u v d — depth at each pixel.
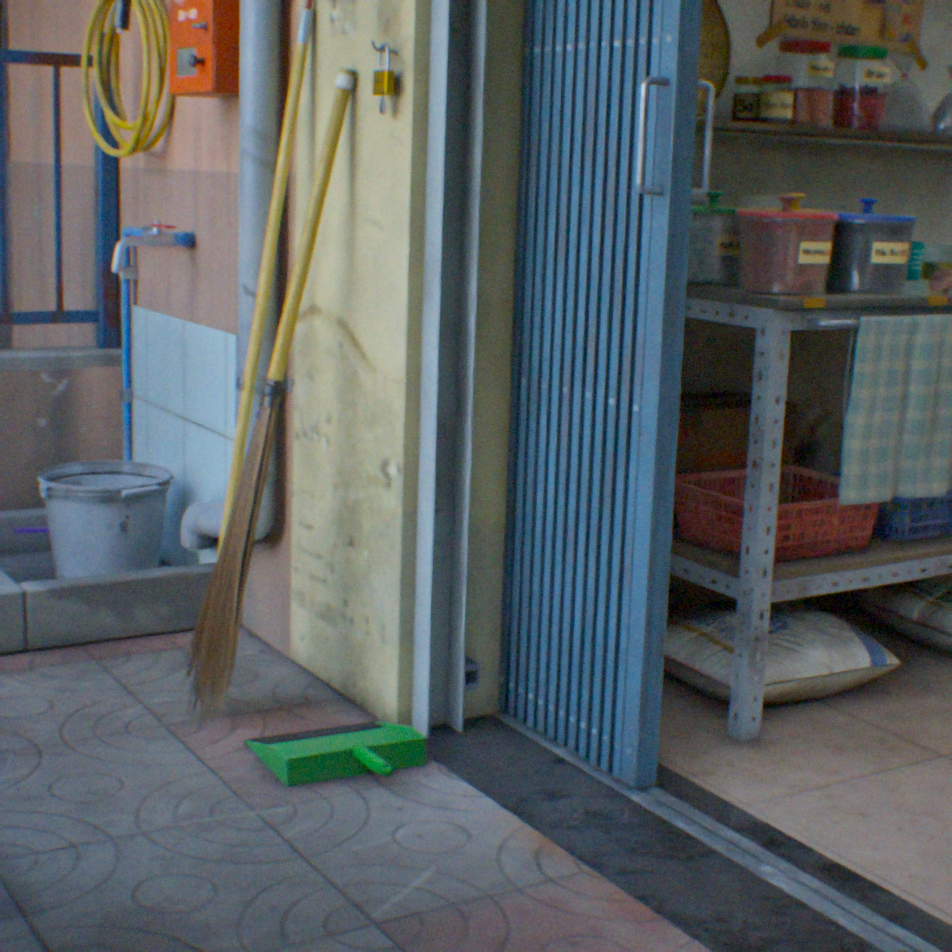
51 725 2.630
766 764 2.572
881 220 2.646
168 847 2.181
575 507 2.507
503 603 2.722
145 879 2.080
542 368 2.559
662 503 2.340
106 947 1.895
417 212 2.496
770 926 2.009
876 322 2.571
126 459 3.735
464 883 2.106
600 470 2.440
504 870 2.149
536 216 2.551
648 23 2.251
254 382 2.799
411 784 2.439
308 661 2.963
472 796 2.401
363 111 2.598
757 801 2.417
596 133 2.392
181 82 3.017
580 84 2.406
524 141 2.555
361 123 2.608
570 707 2.561
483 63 2.446
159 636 3.144
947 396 2.696
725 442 2.990
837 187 3.303
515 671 2.706
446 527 2.634
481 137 2.469
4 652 2.987
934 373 2.653
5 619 2.975
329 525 2.834
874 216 2.645
